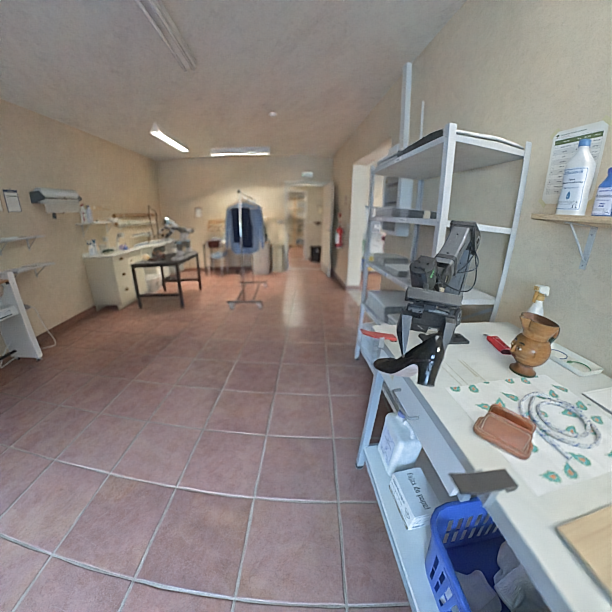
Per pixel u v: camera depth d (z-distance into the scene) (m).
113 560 0.744
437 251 1.005
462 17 1.078
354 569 0.789
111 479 1.074
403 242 2.235
